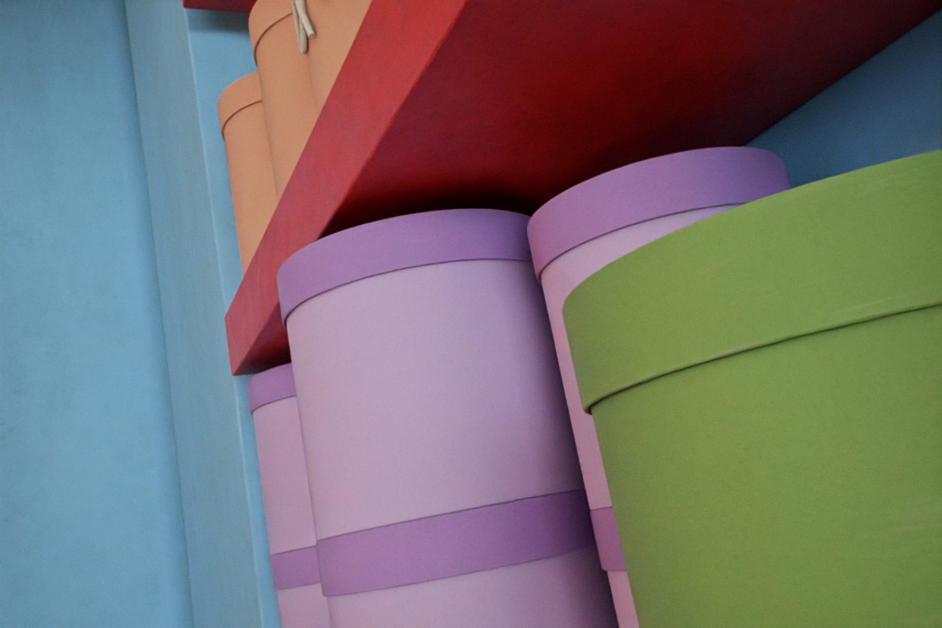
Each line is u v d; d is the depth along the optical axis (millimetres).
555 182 599
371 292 557
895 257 205
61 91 1866
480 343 550
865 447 204
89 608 1621
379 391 544
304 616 879
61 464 1669
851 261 208
